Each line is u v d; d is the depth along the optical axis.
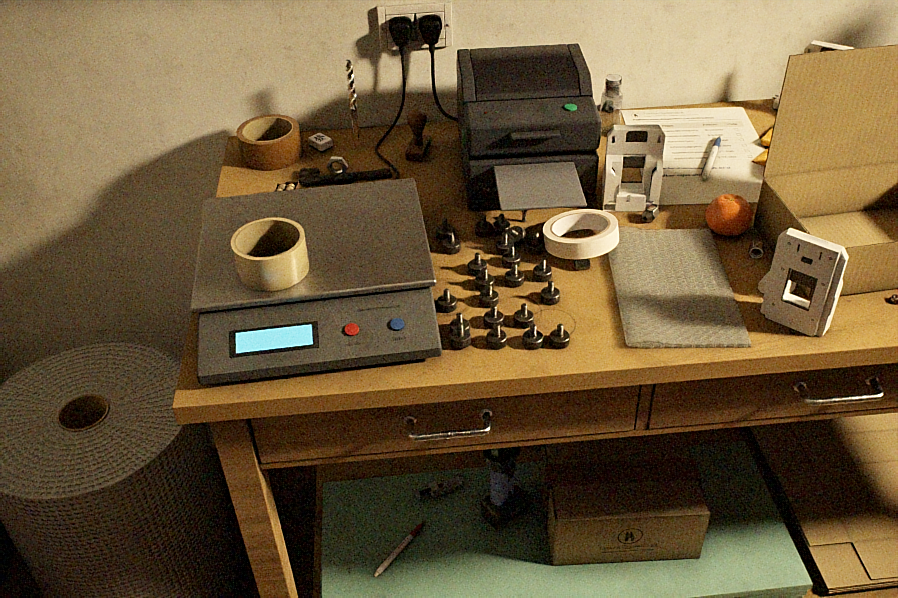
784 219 1.186
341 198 1.257
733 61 1.539
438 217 1.320
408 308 1.097
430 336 1.074
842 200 1.280
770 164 1.220
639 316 1.136
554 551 1.535
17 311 1.734
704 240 1.257
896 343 1.084
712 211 1.244
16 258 1.657
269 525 1.230
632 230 1.281
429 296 1.107
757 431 1.816
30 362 1.817
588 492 1.522
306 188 1.393
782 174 1.234
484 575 1.552
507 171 1.264
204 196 1.611
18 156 1.528
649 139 1.253
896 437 1.790
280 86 1.491
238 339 1.067
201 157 1.561
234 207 1.247
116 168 1.559
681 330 1.113
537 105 1.274
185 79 1.469
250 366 1.047
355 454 1.163
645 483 1.534
